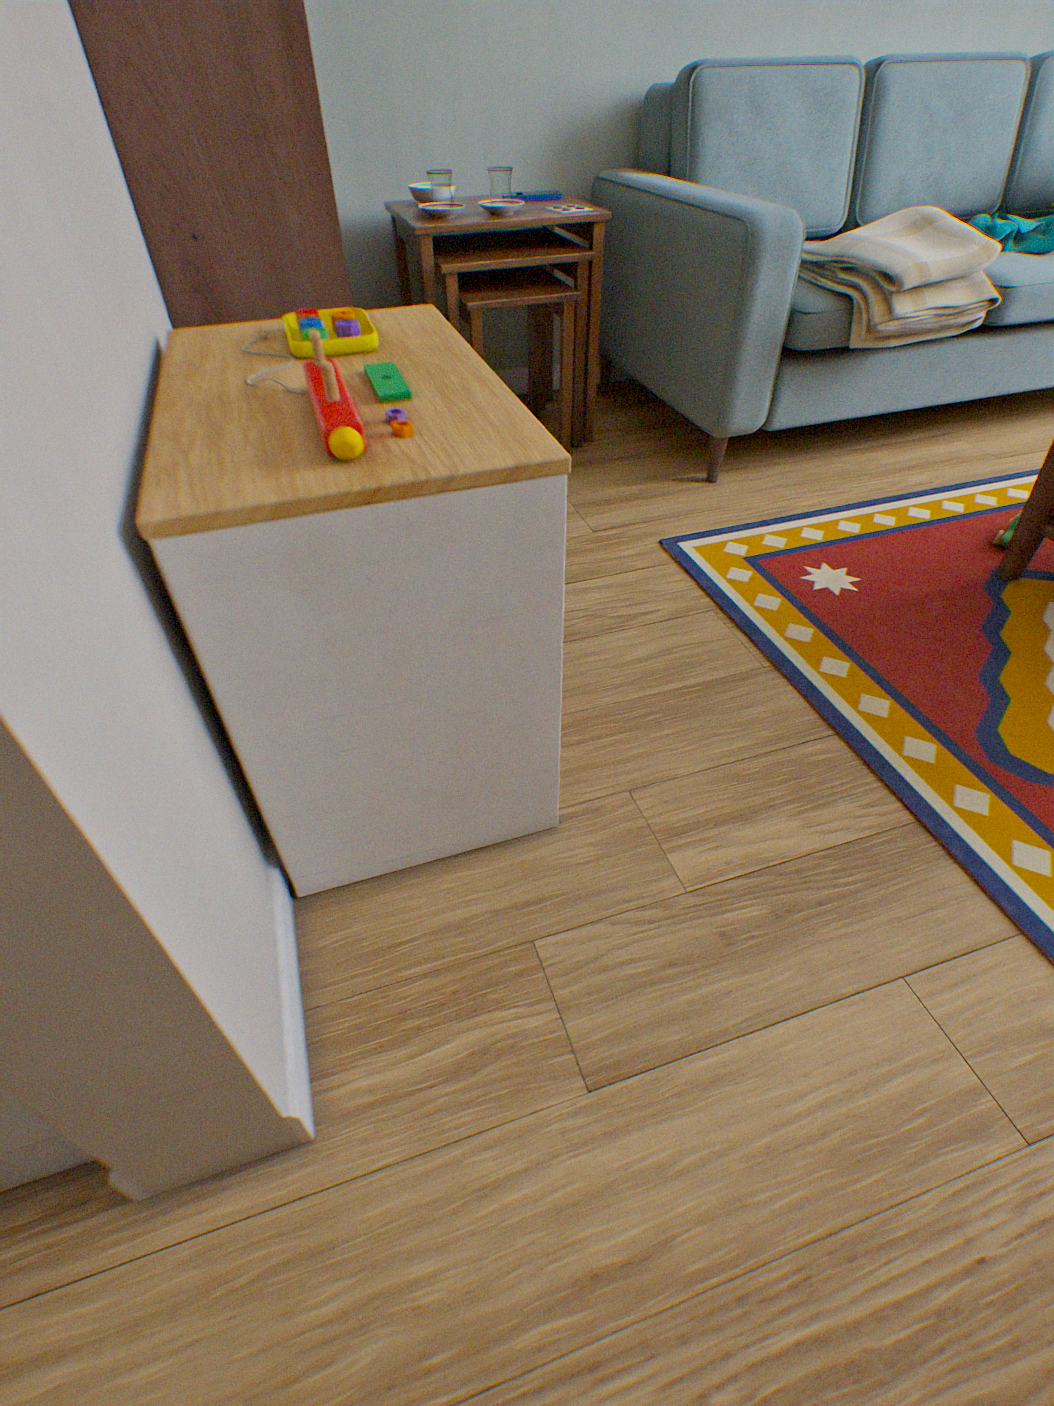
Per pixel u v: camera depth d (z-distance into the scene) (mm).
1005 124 2047
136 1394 606
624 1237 681
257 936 760
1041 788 1076
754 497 1806
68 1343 631
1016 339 1822
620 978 872
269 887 883
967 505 1743
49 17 786
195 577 630
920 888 959
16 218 515
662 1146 737
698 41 1927
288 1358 621
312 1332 634
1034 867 973
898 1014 834
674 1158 729
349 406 688
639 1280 657
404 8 1706
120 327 781
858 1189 707
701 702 1240
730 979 869
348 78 1754
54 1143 688
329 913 944
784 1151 732
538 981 871
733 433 1724
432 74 1799
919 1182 711
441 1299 649
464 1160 731
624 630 1398
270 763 794
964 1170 718
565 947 904
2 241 475
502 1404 598
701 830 1036
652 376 1922
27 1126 654
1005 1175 714
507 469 657
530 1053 808
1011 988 856
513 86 1865
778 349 1615
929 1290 649
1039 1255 666
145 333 925
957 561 1554
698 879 975
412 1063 802
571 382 1884
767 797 1080
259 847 888
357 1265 668
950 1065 792
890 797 1077
